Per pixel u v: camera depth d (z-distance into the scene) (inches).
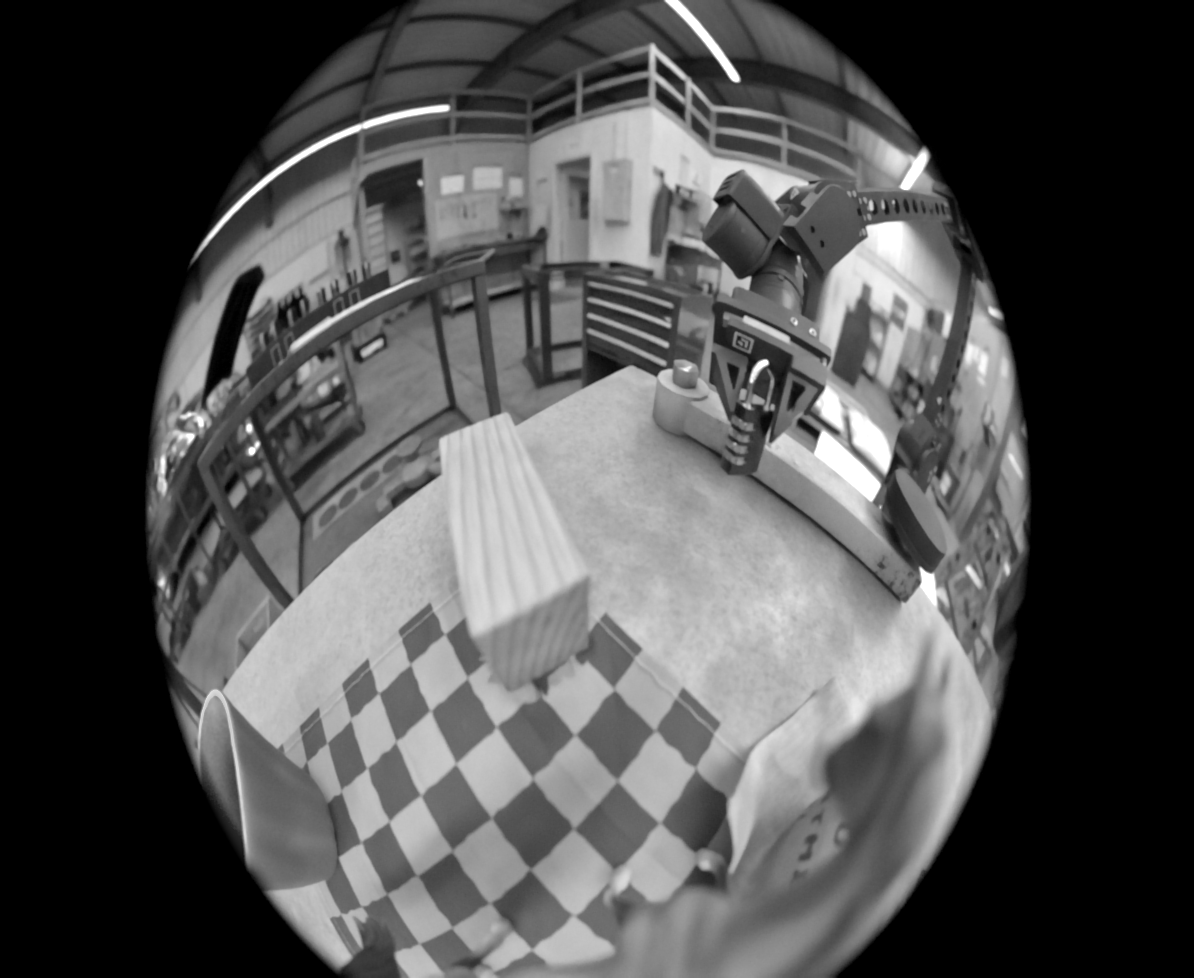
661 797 4.68
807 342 5.86
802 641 6.68
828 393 67.73
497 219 144.13
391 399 76.84
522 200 147.58
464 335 114.00
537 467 11.31
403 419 67.52
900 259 77.09
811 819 2.60
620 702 6.11
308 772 3.30
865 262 115.55
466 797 4.47
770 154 128.83
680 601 7.81
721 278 160.73
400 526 9.25
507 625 4.42
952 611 13.04
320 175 68.18
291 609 6.32
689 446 12.49
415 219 181.00
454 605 7.48
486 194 127.27
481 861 3.57
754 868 2.99
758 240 6.18
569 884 3.46
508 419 7.92
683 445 12.52
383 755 4.58
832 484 8.76
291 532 40.94
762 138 78.67
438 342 36.37
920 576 5.53
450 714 5.64
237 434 45.12
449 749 5.10
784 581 8.06
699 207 118.44
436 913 2.37
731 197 5.97
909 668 4.80
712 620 7.40
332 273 140.88
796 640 6.73
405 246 189.53
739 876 2.98
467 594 4.53
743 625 7.23
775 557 8.68
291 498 24.66
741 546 9.01
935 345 64.89
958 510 42.04
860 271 125.34
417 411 69.73
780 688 5.93
